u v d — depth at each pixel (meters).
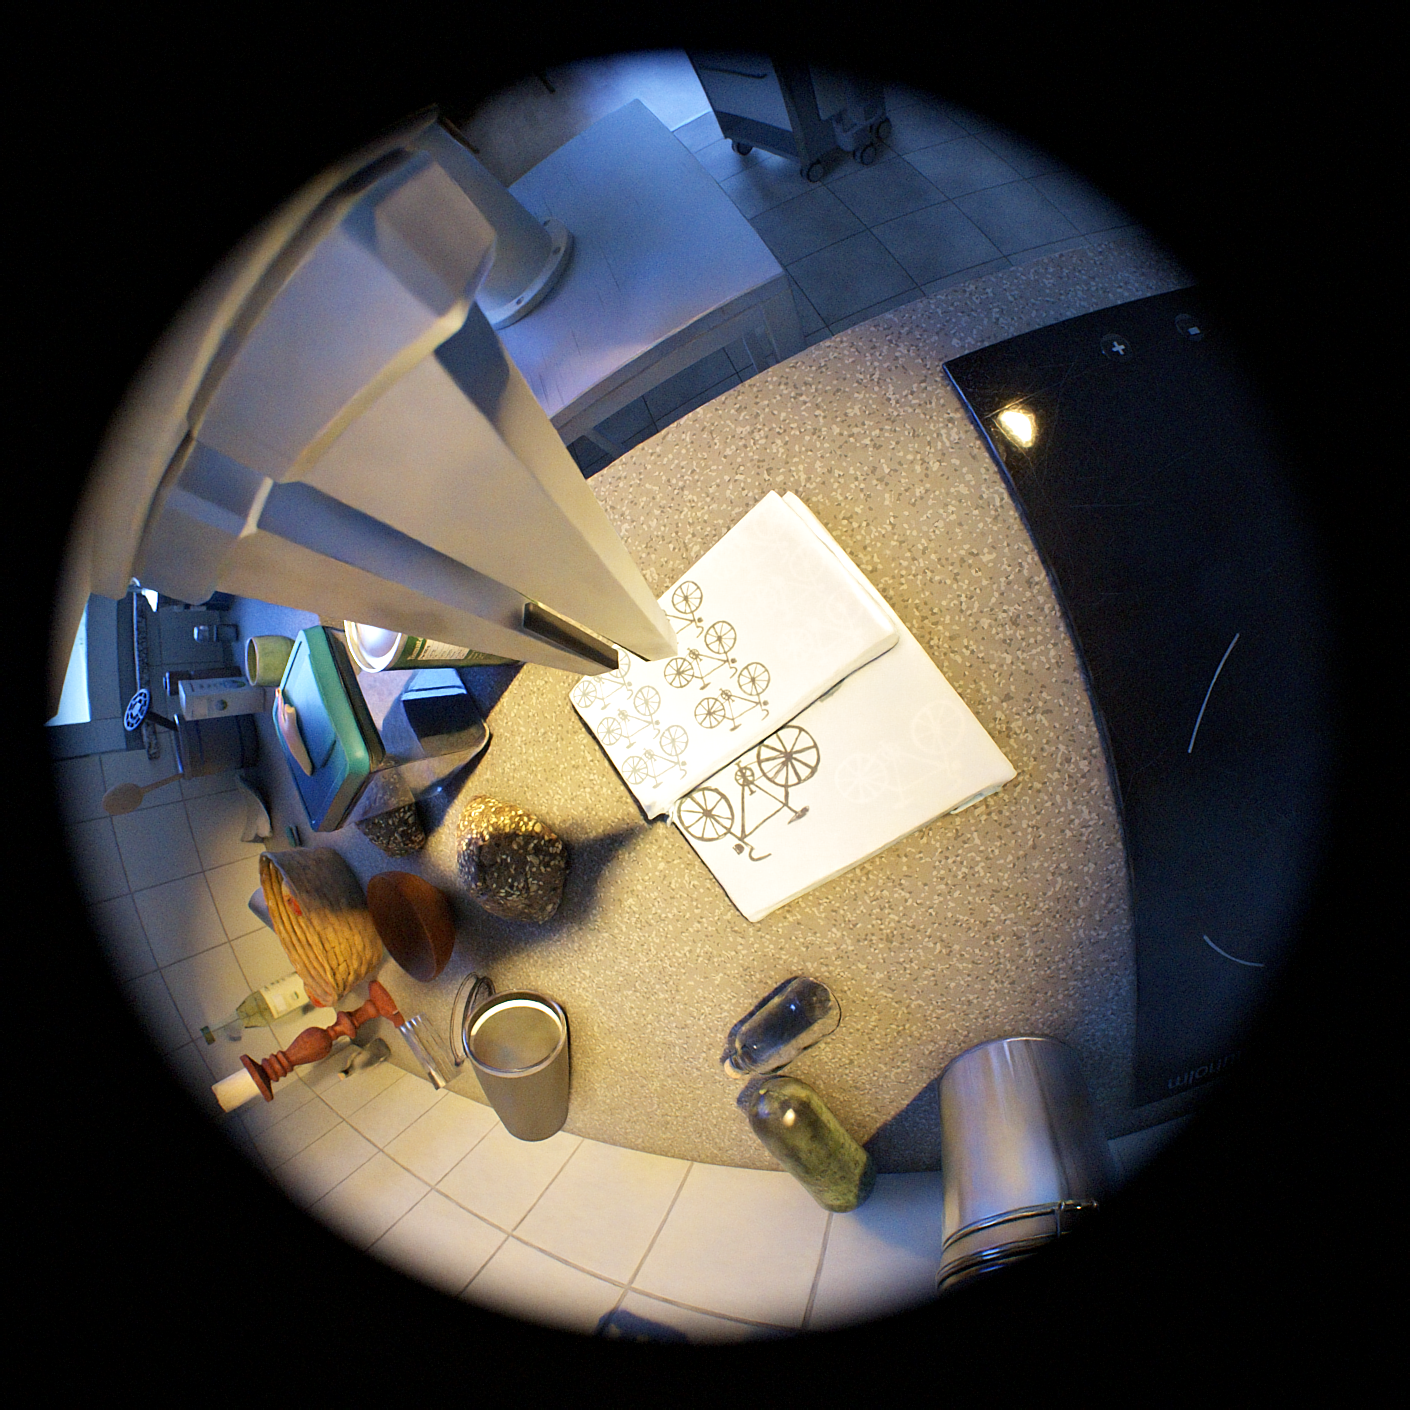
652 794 0.250
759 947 0.256
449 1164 0.328
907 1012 0.222
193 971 0.442
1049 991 0.188
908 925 0.219
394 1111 0.428
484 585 0.069
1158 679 0.156
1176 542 0.145
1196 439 0.130
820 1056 0.247
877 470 0.204
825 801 0.223
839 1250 0.178
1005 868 0.197
